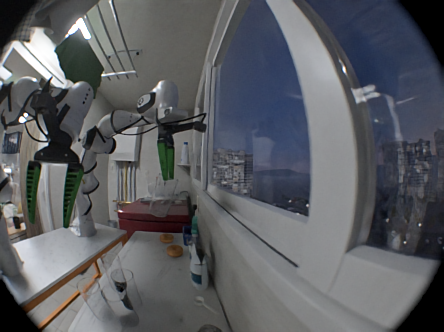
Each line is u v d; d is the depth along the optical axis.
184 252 0.675
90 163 0.602
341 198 0.083
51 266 0.178
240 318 0.182
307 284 0.091
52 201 0.725
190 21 0.715
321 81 0.097
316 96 0.107
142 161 2.272
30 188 0.103
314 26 0.084
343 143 0.083
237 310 0.205
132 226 0.923
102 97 1.604
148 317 0.211
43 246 0.238
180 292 0.364
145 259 0.543
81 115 0.220
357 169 0.071
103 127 0.532
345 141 0.081
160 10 0.556
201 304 0.308
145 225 0.951
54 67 0.477
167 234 0.811
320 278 0.079
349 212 0.073
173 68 1.324
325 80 0.092
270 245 0.192
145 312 0.228
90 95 0.250
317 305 0.058
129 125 0.528
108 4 0.321
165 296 0.328
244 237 0.235
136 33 0.730
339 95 0.081
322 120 0.104
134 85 1.547
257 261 0.170
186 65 1.292
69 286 0.440
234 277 0.252
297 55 0.120
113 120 0.518
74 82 0.495
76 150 1.187
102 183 1.885
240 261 0.235
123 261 0.475
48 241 0.299
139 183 2.235
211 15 0.664
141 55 1.028
